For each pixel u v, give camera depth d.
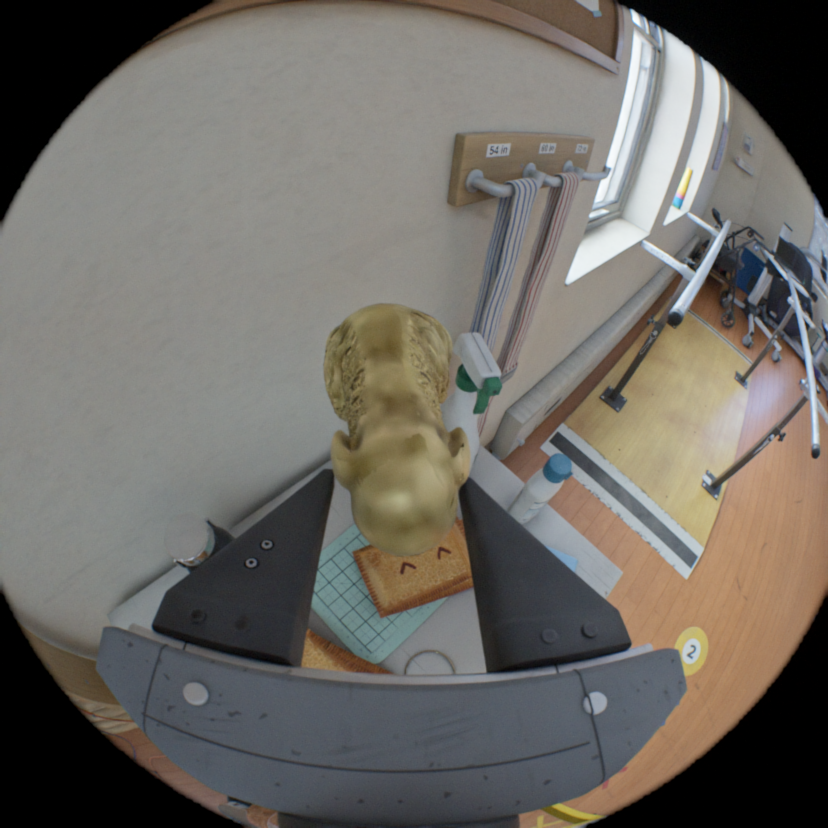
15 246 0.117
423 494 0.110
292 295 0.370
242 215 0.270
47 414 0.220
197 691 0.050
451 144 0.367
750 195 2.200
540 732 0.051
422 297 0.536
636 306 1.849
